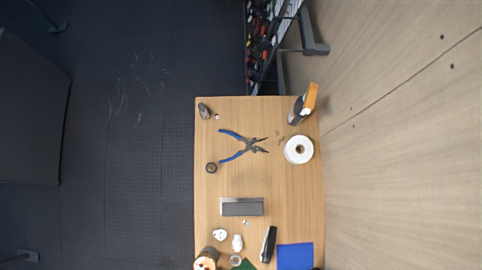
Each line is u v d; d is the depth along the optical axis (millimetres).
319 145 924
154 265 1628
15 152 1219
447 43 269
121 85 1943
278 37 1055
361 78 579
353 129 640
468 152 244
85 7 2163
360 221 582
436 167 314
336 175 764
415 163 374
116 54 2013
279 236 849
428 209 325
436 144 316
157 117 1881
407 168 398
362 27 543
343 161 710
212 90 1932
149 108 1897
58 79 1708
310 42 768
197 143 924
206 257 698
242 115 949
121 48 2026
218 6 2123
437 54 296
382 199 484
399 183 423
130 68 1979
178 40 2038
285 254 830
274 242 798
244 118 947
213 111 952
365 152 573
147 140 1839
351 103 647
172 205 1733
